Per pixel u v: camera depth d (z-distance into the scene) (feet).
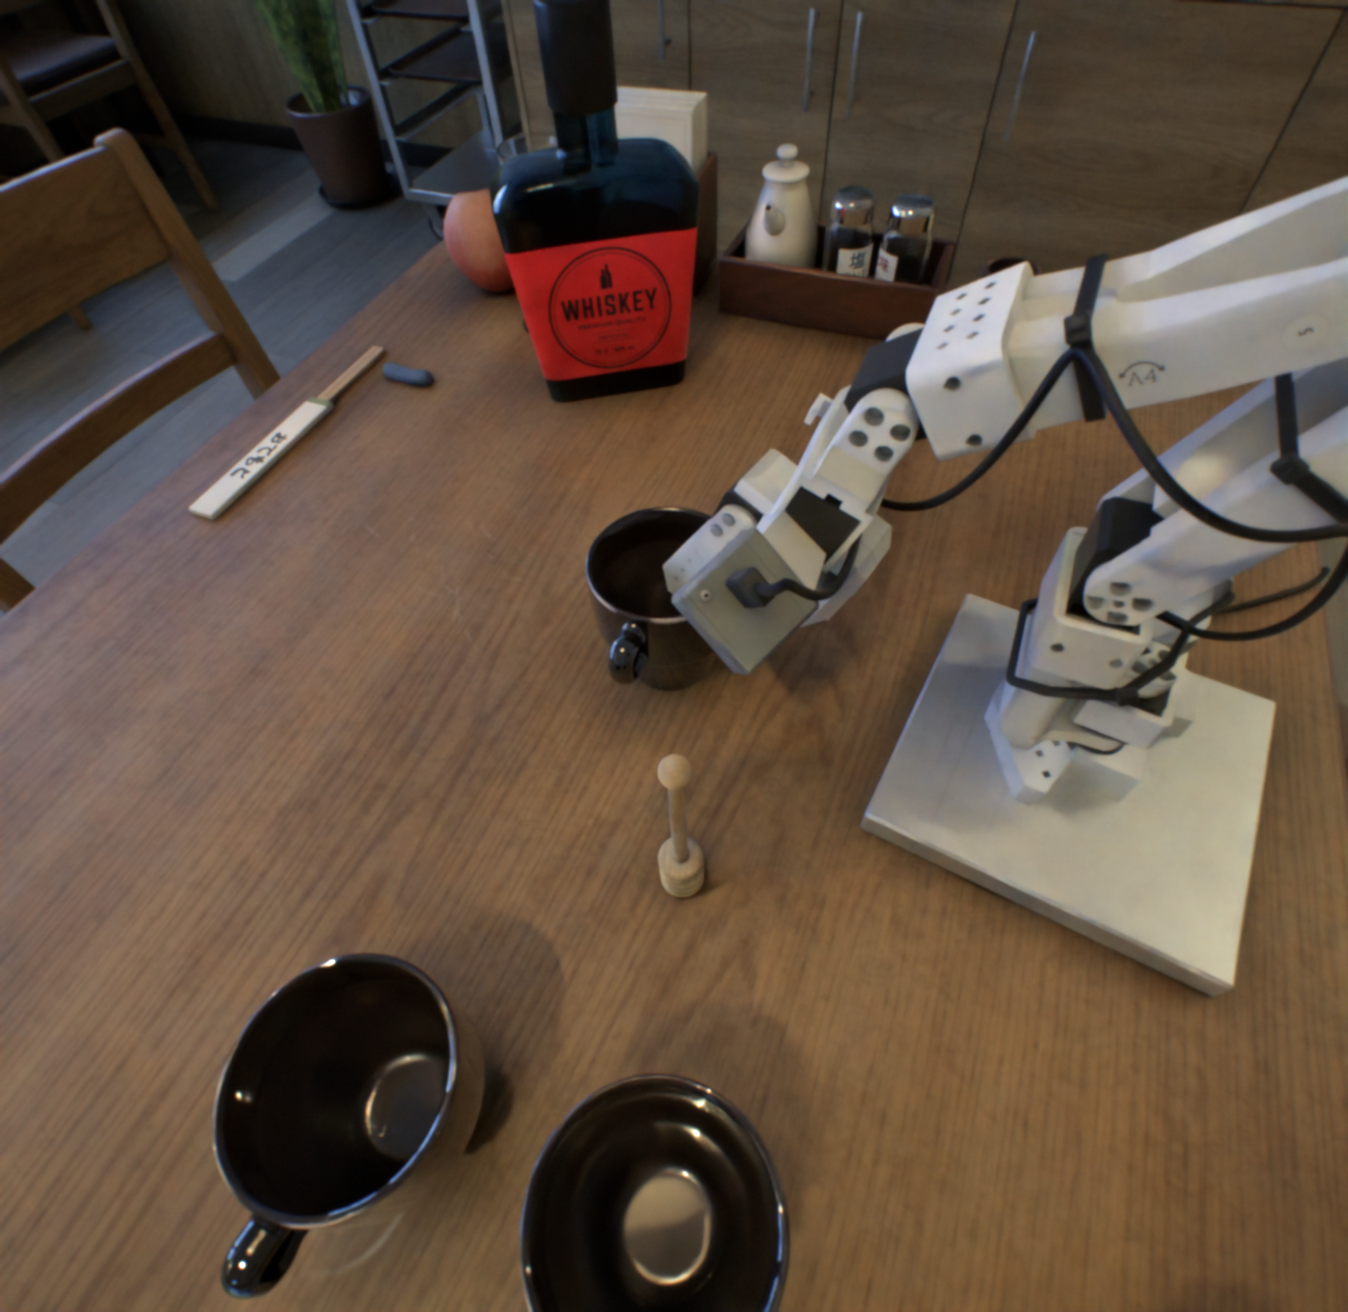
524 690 1.392
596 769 1.289
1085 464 1.689
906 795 1.177
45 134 6.704
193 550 1.649
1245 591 1.456
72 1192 0.963
